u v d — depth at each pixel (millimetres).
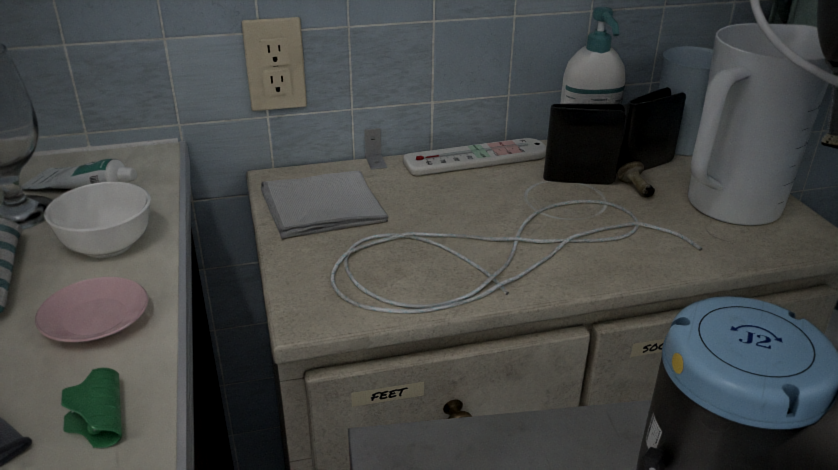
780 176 861
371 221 886
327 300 764
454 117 1048
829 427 386
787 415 383
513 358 792
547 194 958
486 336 794
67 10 852
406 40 973
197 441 735
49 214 720
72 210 757
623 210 921
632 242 864
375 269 812
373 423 789
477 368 786
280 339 712
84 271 717
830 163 1277
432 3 957
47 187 839
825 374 390
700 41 1087
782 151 841
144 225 737
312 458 799
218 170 998
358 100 999
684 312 433
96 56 885
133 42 888
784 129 825
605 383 851
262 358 1179
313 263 820
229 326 1131
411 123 1036
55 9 849
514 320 761
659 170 1018
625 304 790
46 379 593
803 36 882
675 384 411
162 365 608
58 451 532
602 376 843
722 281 810
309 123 997
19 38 854
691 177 935
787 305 862
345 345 721
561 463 602
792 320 427
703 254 845
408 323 735
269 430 1260
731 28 880
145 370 603
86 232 694
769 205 882
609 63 971
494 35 1001
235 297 1108
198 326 930
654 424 441
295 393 766
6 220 742
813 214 924
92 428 535
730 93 831
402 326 731
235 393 1201
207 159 986
